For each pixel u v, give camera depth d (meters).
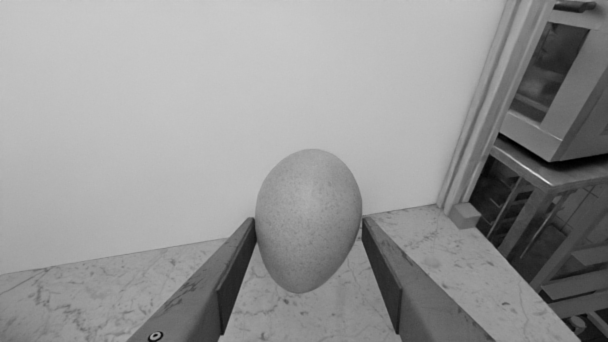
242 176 0.354
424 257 0.380
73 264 0.379
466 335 0.072
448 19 0.291
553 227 1.418
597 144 0.813
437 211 0.449
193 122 0.301
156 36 0.249
